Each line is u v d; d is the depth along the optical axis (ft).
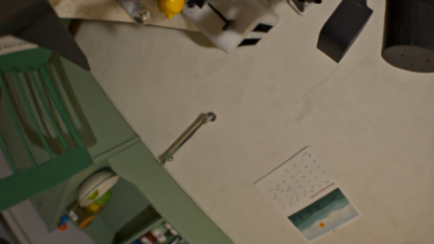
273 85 2.793
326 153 2.774
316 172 2.869
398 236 2.647
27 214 3.865
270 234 3.428
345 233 2.957
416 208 2.456
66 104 3.051
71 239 4.311
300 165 2.925
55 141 2.595
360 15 0.477
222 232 3.691
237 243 3.729
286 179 3.051
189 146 3.494
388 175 2.526
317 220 3.046
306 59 2.562
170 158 3.664
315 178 2.895
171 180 3.695
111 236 4.812
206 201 3.687
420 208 2.432
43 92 2.832
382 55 0.558
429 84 2.061
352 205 2.794
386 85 2.283
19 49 1.771
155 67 3.330
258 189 3.250
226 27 1.647
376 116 2.421
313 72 2.574
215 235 3.544
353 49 2.326
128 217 4.507
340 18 0.493
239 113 3.057
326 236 3.083
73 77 3.453
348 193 2.795
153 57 3.296
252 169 3.217
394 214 2.605
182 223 3.273
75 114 3.082
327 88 2.563
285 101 2.794
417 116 2.213
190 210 3.553
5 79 2.924
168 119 3.498
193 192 3.731
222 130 3.217
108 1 1.236
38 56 2.089
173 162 3.701
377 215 2.707
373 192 2.657
